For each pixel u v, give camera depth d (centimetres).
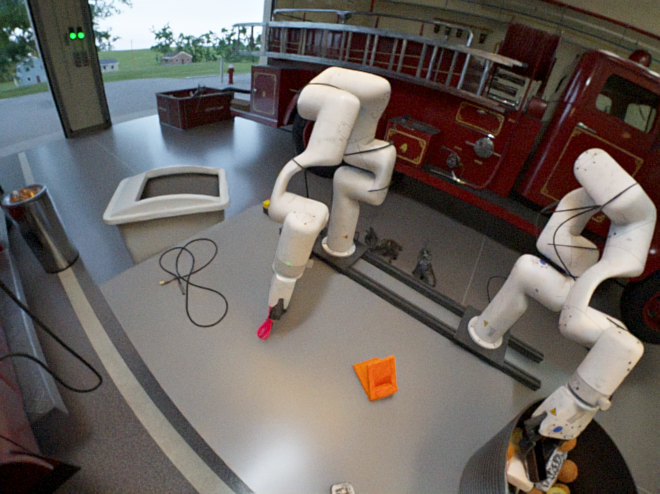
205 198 109.9
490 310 72.4
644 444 112.7
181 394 55.2
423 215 289.8
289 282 60.5
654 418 126.9
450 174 260.3
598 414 62.7
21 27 878.5
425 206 307.9
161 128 408.2
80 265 158.7
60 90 301.5
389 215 276.5
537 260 59.8
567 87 166.1
